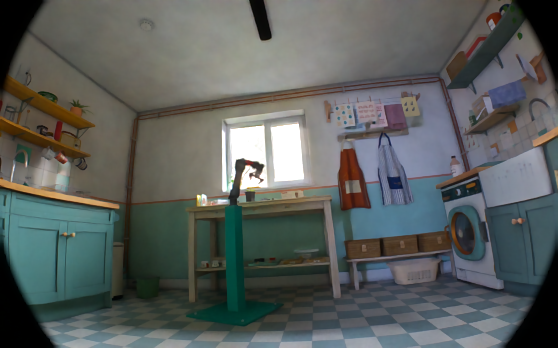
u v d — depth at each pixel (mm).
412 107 2661
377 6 2057
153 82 2881
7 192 1225
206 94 3237
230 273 1898
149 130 3424
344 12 2118
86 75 2588
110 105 2974
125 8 1861
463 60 2245
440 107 2951
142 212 3118
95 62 2415
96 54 2308
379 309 1620
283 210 2298
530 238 1208
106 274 1968
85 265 1779
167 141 3336
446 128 2874
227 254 1947
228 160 3332
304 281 2644
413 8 2073
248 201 2458
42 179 1987
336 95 3176
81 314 1695
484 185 1611
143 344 1224
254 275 2742
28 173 1849
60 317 1495
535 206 1168
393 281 2434
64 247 1611
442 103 2960
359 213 2765
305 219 2827
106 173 2822
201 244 2911
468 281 1898
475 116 2266
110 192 2855
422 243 2308
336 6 2052
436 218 2635
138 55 2416
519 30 1623
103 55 2338
